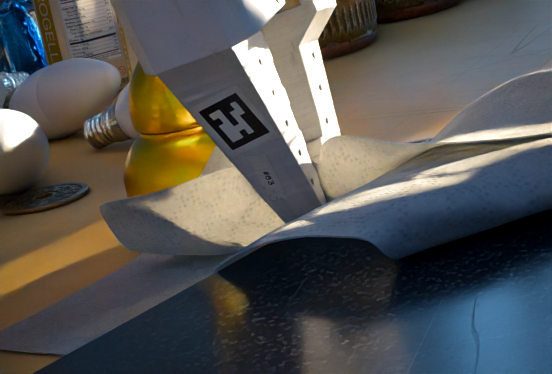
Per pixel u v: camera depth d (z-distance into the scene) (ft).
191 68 1.190
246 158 1.258
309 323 0.930
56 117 2.298
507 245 1.003
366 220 0.997
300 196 1.284
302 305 0.969
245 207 1.348
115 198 1.848
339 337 0.893
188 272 1.431
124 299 1.387
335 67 2.500
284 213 1.303
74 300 1.419
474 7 2.863
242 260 1.106
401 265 1.009
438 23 2.754
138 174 1.556
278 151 1.247
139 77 1.553
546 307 0.868
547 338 0.819
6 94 2.412
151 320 1.007
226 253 1.432
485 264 0.972
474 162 1.060
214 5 1.154
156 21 1.174
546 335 0.824
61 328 1.338
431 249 1.031
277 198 1.289
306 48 1.317
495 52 2.311
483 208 1.009
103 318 1.341
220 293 1.034
